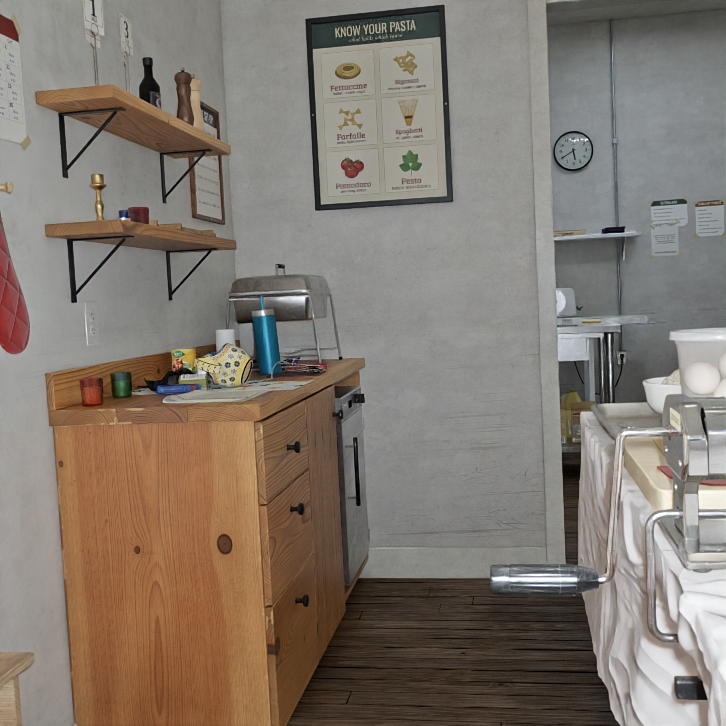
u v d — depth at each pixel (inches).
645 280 288.62
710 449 25.93
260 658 83.34
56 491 85.69
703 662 22.25
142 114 91.27
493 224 136.73
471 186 136.86
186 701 84.87
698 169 283.56
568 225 291.31
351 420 128.91
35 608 81.22
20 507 79.41
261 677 83.46
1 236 73.96
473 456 139.79
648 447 41.04
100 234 85.70
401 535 142.57
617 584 41.49
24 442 80.45
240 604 83.28
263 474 82.11
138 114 91.17
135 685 85.61
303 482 96.60
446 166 136.48
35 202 83.88
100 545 85.16
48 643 83.21
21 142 81.70
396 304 140.05
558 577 29.04
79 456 84.86
